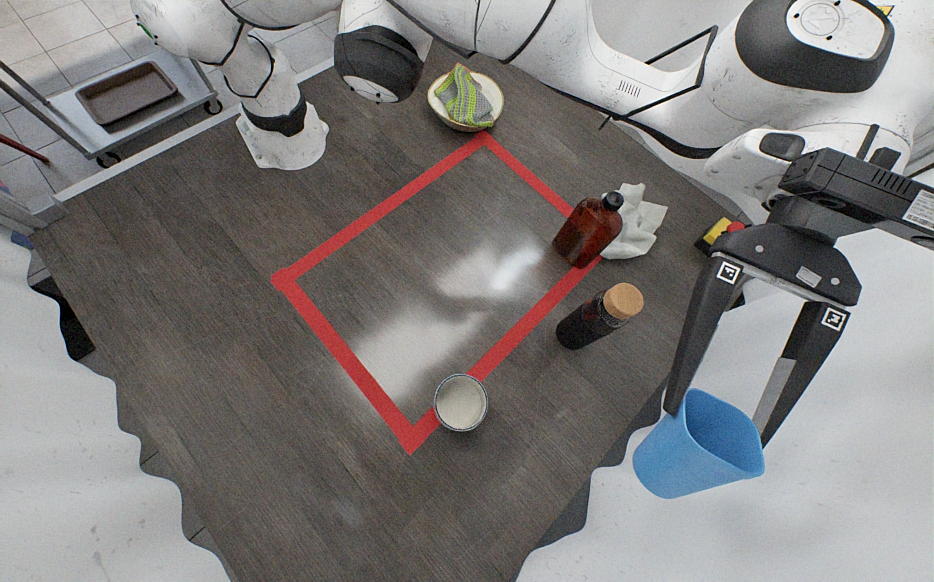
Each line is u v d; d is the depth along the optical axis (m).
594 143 0.948
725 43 0.317
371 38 0.378
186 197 0.785
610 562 0.476
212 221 0.769
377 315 0.721
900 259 0.464
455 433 0.649
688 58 0.786
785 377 0.307
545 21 0.315
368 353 0.691
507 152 0.911
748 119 0.342
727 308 1.190
